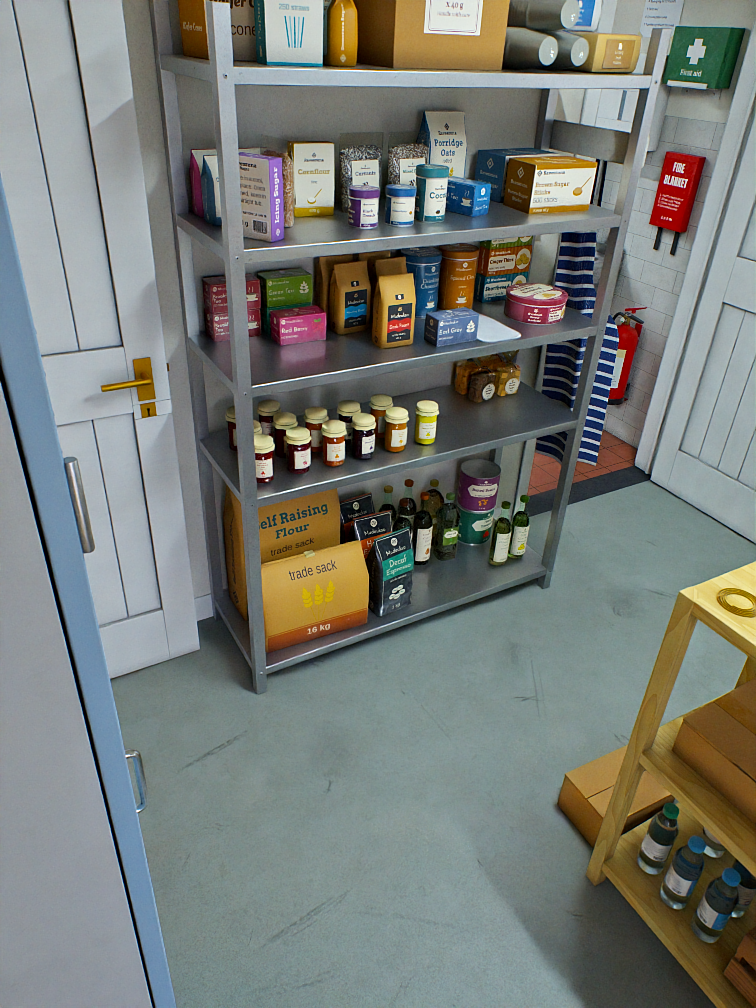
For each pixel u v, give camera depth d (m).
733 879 1.568
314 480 2.062
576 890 1.858
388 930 1.755
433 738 2.230
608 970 1.706
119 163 1.662
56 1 1.483
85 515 0.416
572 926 1.784
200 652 2.489
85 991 0.628
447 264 2.270
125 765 0.525
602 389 2.567
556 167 2.047
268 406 2.163
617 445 3.899
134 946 0.631
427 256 2.179
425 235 1.832
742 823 1.468
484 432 2.358
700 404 3.259
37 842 0.517
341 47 1.610
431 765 2.149
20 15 1.466
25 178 1.599
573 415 2.478
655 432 3.559
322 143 1.856
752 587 1.416
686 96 3.185
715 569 3.016
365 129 2.061
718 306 3.060
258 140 1.935
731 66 2.965
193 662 2.449
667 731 1.652
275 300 2.056
